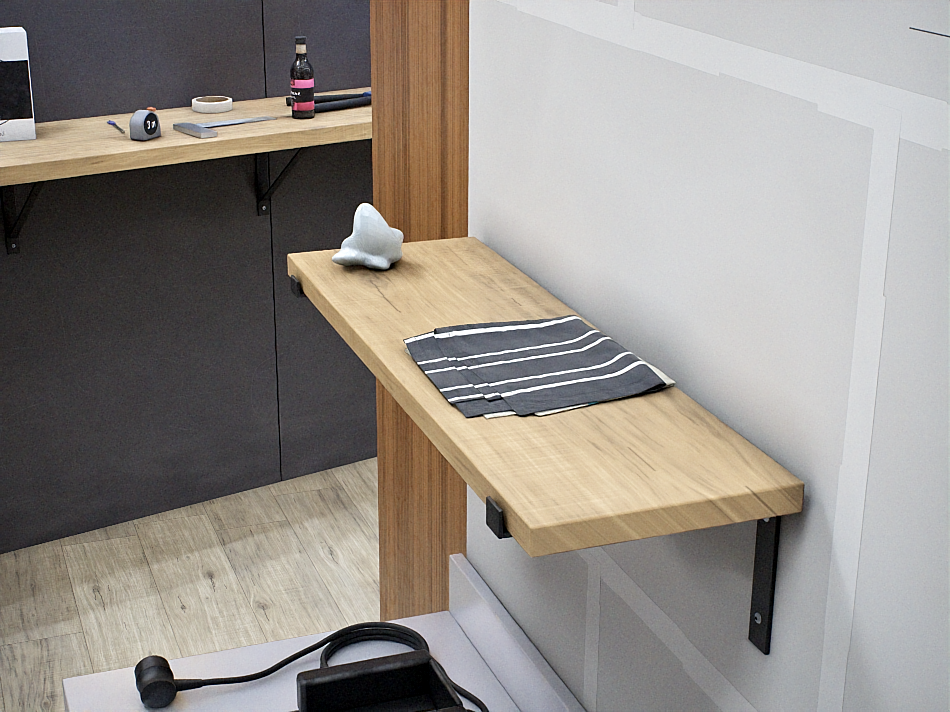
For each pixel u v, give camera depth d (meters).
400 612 2.407
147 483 3.972
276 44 3.823
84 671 3.286
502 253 1.495
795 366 1.008
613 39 1.209
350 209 4.085
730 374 1.092
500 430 1.073
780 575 1.058
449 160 1.943
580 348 1.206
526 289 1.377
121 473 3.921
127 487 3.942
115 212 3.707
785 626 1.059
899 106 0.870
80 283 3.709
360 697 1.482
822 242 0.961
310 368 4.158
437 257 1.468
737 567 1.115
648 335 1.210
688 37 1.094
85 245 3.688
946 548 0.876
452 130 1.919
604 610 1.357
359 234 1.403
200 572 3.711
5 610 3.531
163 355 3.892
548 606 1.486
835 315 0.957
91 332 3.762
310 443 4.228
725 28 1.044
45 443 3.777
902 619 0.925
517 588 1.564
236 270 3.942
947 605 0.881
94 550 3.816
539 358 1.185
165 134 3.421
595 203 1.277
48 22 3.483
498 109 1.461
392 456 2.349
